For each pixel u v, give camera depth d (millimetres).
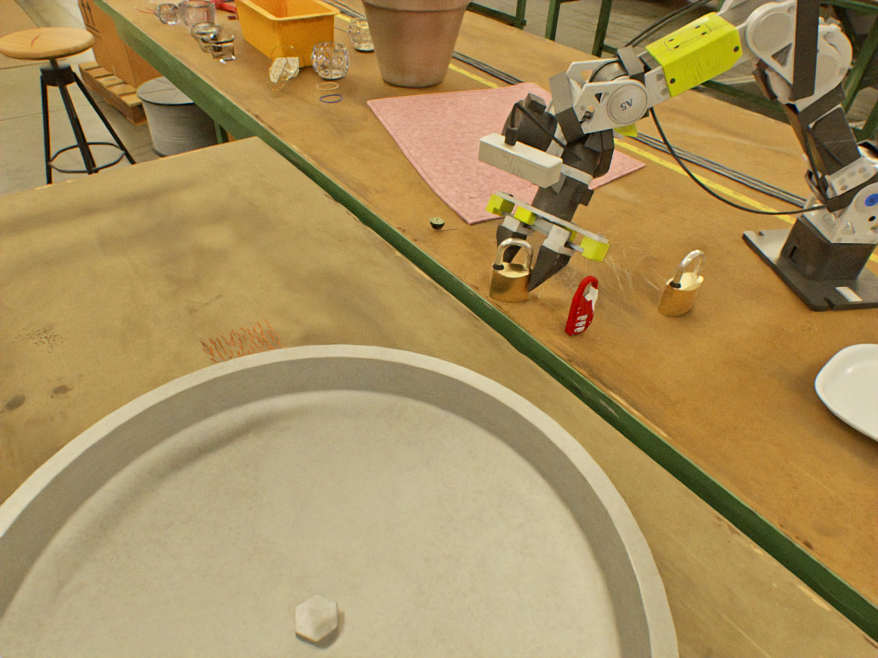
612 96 643
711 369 684
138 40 1813
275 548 332
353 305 750
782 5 590
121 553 327
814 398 655
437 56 1294
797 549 520
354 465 376
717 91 4005
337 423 401
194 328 708
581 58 1553
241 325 715
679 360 694
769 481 570
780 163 1110
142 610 304
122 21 1728
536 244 871
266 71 1396
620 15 5471
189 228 873
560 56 1560
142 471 359
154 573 319
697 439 606
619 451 591
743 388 663
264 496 357
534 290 787
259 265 809
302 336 703
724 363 693
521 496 362
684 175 1058
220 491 358
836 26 620
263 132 1165
